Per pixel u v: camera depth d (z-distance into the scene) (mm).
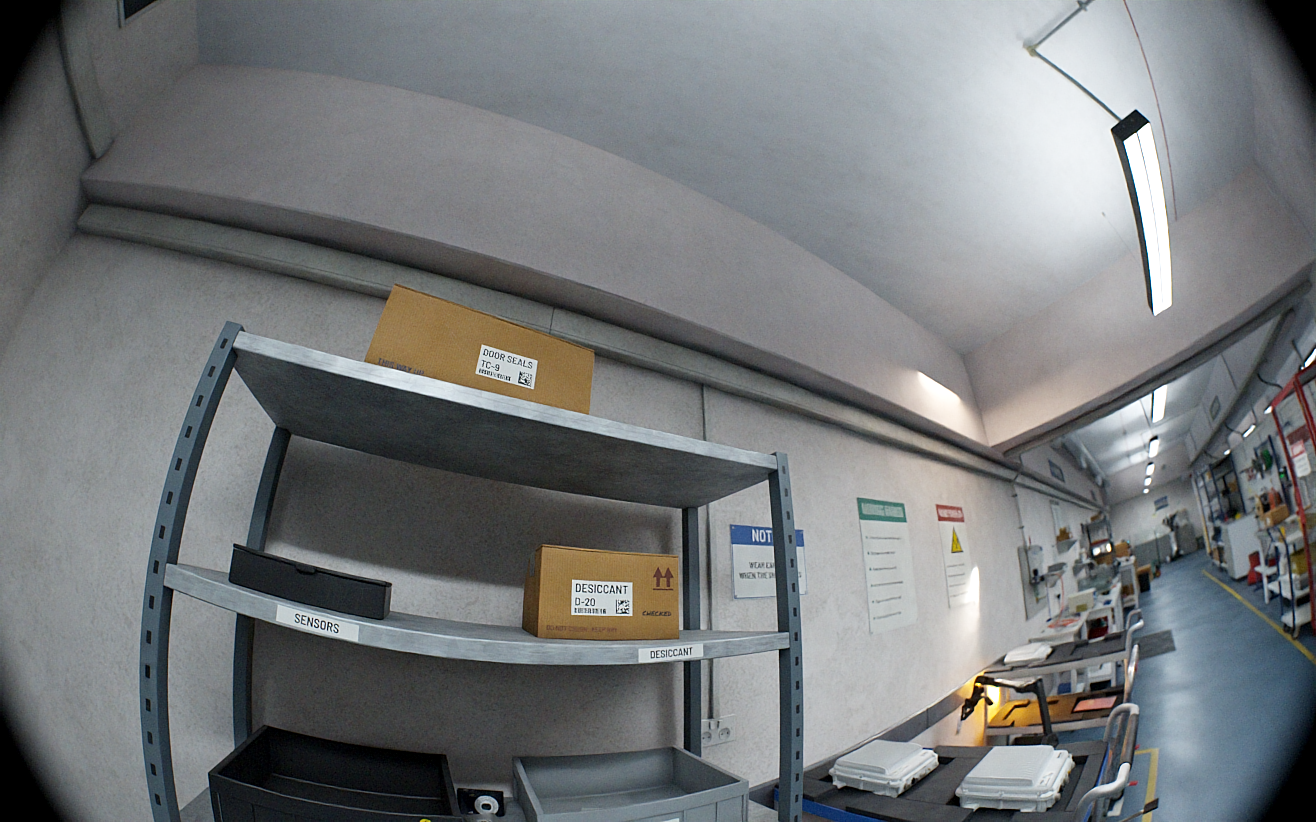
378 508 842
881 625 1477
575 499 1106
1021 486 3161
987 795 519
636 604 711
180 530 326
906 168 1526
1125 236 1486
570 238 1263
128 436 498
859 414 1854
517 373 743
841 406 1798
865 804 698
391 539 832
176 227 654
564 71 1225
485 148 1246
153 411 562
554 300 1268
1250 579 1511
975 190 1548
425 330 662
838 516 1589
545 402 756
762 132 1465
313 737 488
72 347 396
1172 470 5676
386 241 989
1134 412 3805
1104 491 7535
